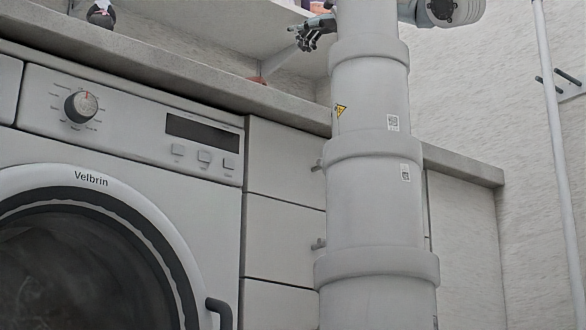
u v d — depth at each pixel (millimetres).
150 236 1312
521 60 2076
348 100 1251
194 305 1312
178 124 1473
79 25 1371
